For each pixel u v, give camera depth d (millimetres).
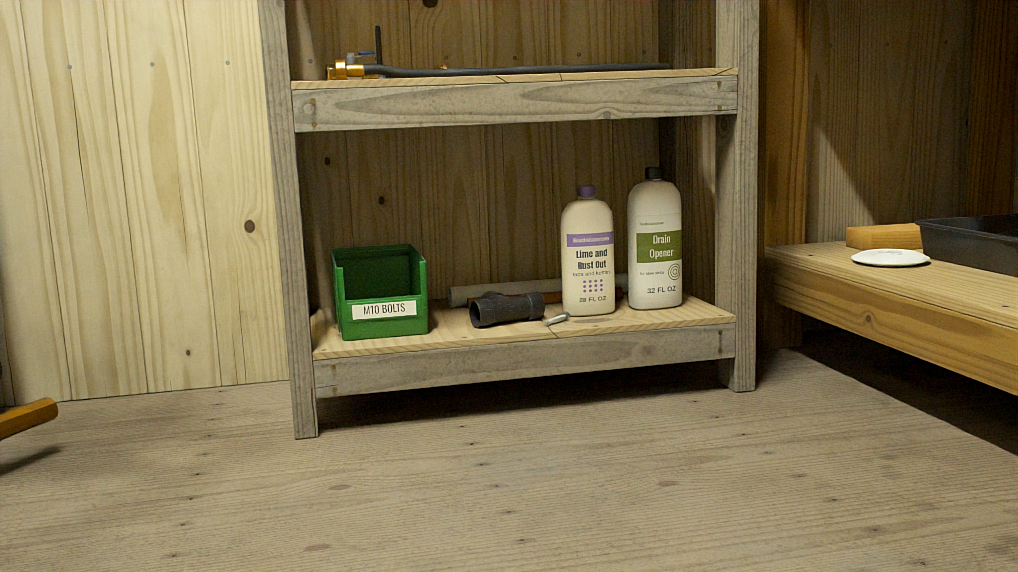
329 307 1842
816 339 2008
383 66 1510
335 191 1809
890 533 1107
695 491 1246
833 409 1555
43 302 1733
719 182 1659
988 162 1975
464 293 1777
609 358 1598
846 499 1204
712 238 1991
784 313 1936
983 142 1964
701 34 1908
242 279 1801
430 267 1874
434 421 1573
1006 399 1572
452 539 1134
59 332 1748
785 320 1940
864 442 1400
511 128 1860
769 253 1882
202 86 1726
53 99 1678
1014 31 1935
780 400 1609
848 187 2037
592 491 1259
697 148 1949
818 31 1960
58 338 1749
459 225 1871
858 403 1580
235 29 1721
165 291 1775
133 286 1761
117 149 1714
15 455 1490
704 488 1255
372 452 1439
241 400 1733
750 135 1581
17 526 1224
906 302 1461
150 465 1422
